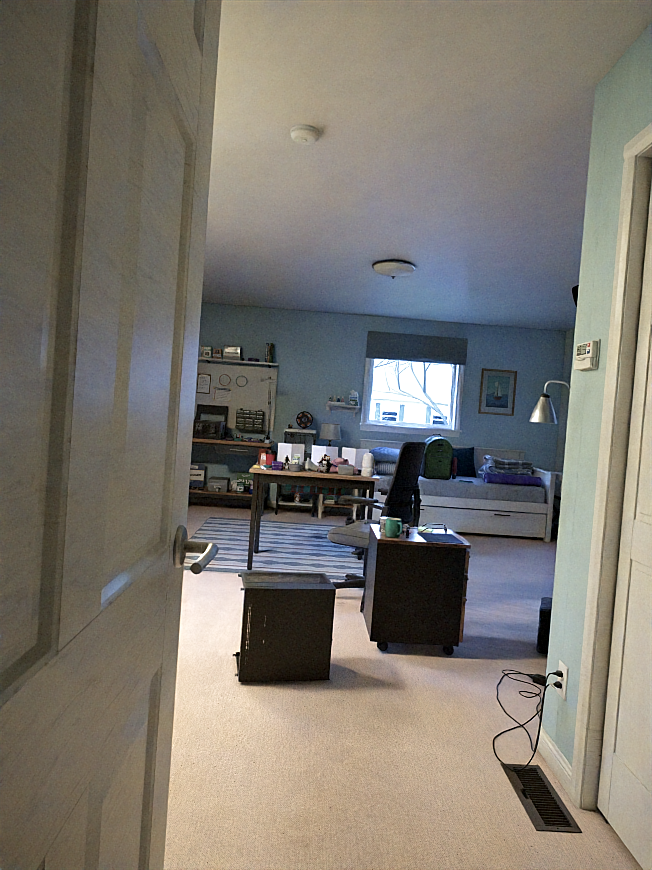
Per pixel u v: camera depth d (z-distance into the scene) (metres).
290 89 2.345
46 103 0.411
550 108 2.345
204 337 7.300
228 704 2.397
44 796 0.486
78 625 0.535
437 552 3.016
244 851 1.607
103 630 0.604
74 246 0.477
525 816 1.837
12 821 0.431
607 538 1.868
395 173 3.071
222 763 1.997
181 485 0.930
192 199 0.867
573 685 2.011
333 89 2.323
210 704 2.387
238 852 1.601
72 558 0.509
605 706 1.884
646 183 1.839
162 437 0.803
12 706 0.418
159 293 0.736
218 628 3.213
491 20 1.863
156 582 0.814
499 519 6.430
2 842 0.418
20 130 0.379
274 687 2.574
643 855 1.624
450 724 2.367
